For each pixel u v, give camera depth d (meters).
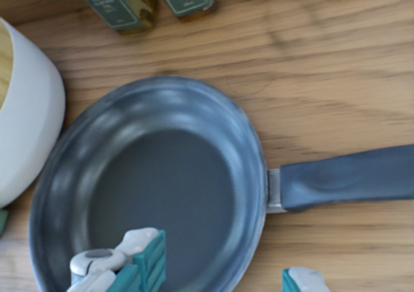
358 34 0.309
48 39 0.462
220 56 0.355
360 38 0.308
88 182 0.353
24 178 0.361
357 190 0.224
